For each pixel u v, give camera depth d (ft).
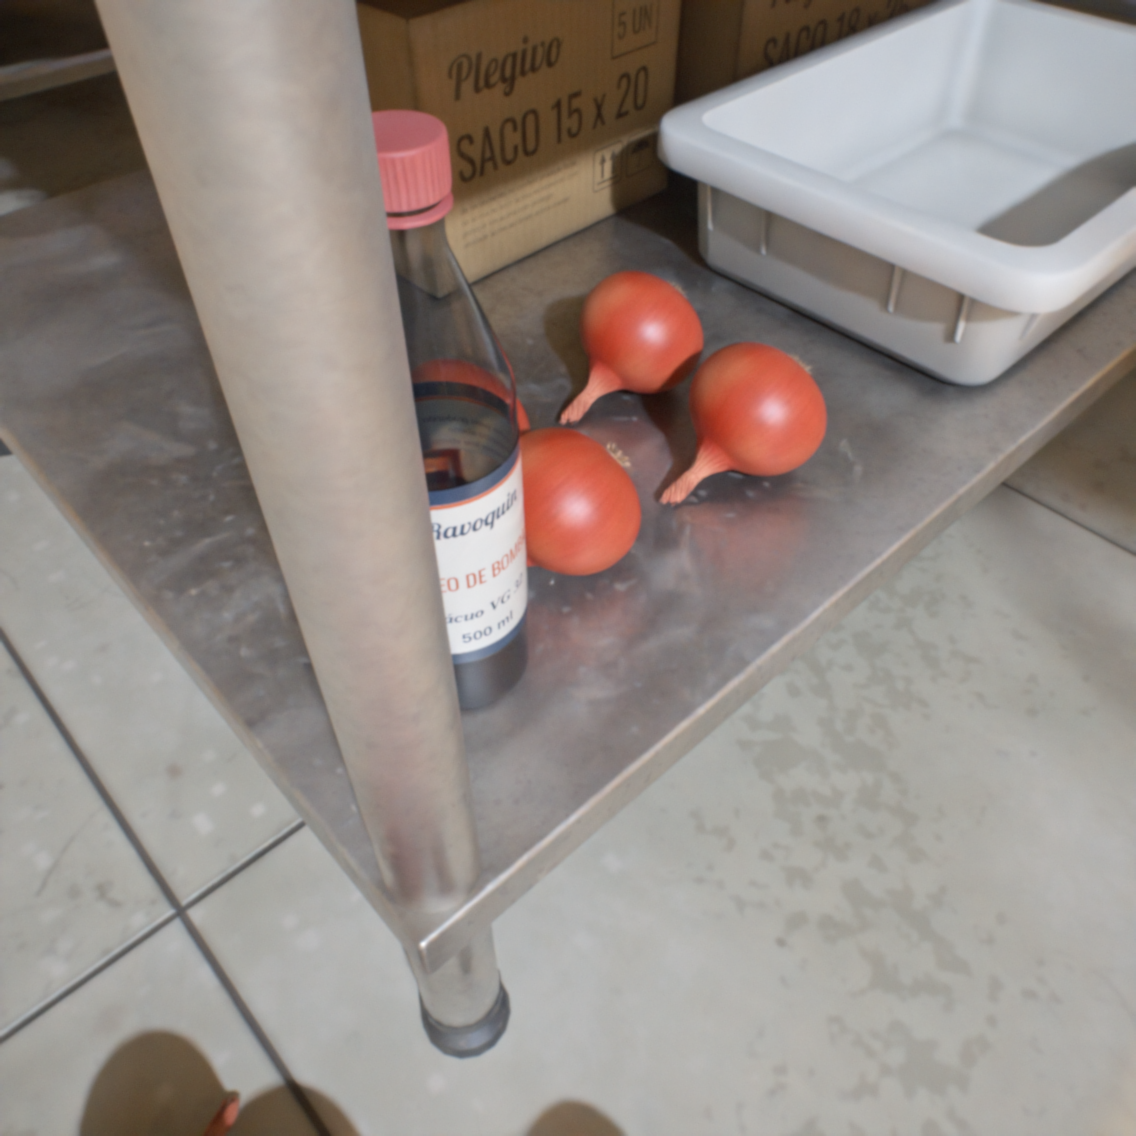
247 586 1.508
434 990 1.345
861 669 2.082
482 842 1.205
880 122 2.454
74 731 1.978
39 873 1.764
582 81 2.048
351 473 0.632
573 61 2.000
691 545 1.568
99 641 2.143
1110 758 1.926
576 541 1.367
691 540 1.576
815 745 1.949
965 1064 1.535
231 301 0.534
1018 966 1.642
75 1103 1.500
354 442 0.616
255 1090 1.512
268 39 0.440
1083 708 2.010
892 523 1.602
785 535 1.583
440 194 0.858
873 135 2.460
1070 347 1.958
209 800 1.867
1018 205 2.365
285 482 0.634
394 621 0.752
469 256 2.084
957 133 2.663
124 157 3.890
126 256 2.227
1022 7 2.443
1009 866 1.767
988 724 1.983
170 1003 1.604
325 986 1.622
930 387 1.865
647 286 1.690
